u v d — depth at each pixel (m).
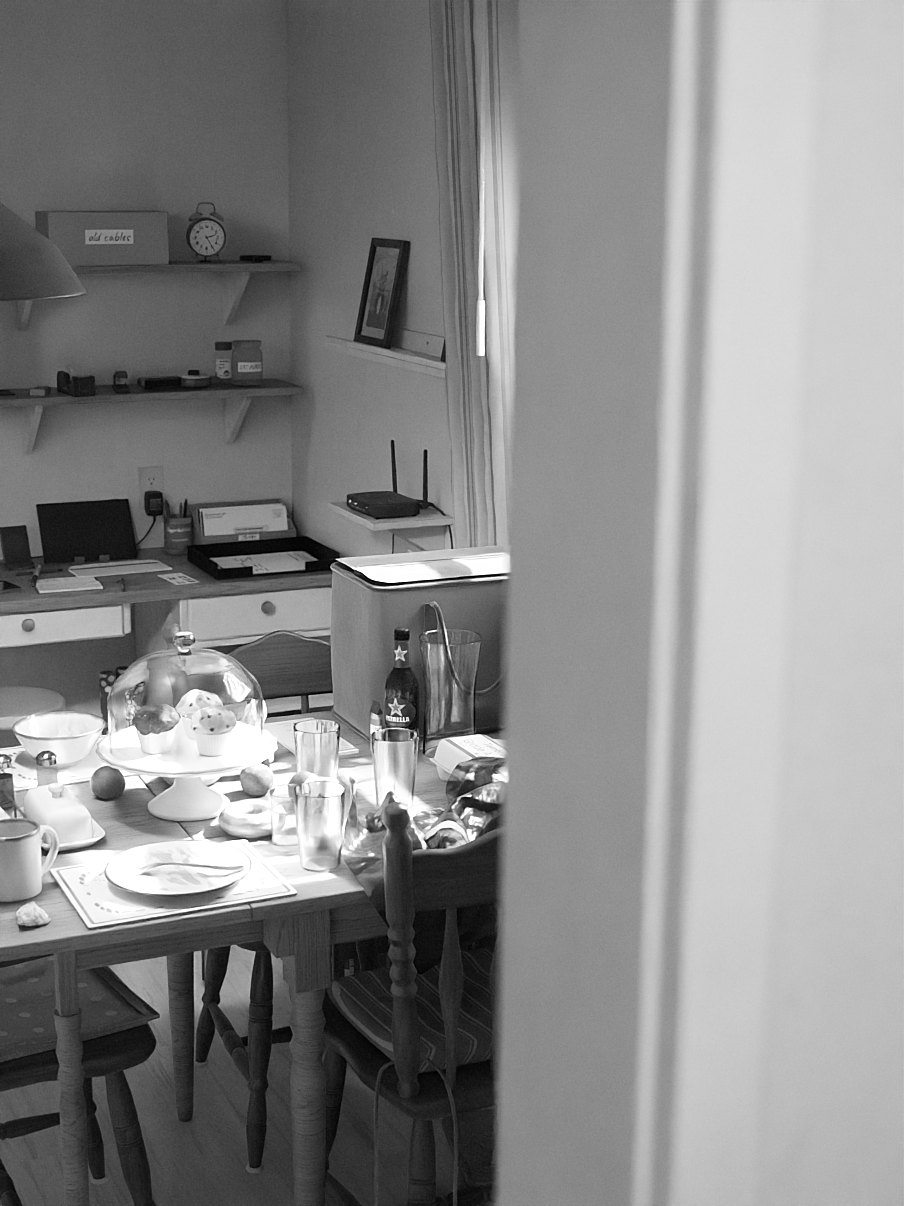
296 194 4.773
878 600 0.706
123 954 2.552
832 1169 0.763
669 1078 0.697
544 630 0.749
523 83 0.723
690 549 0.649
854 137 0.656
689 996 0.685
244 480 4.951
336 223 4.523
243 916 2.495
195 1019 3.803
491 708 3.283
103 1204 3.107
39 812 2.727
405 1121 3.399
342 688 3.321
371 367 4.391
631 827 0.695
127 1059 2.703
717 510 0.642
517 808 0.788
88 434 4.745
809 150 0.626
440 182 3.488
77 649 4.859
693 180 0.626
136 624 4.874
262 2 4.686
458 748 2.973
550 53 0.700
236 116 4.723
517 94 0.742
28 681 4.821
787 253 0.631
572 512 0.717
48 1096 3.473
